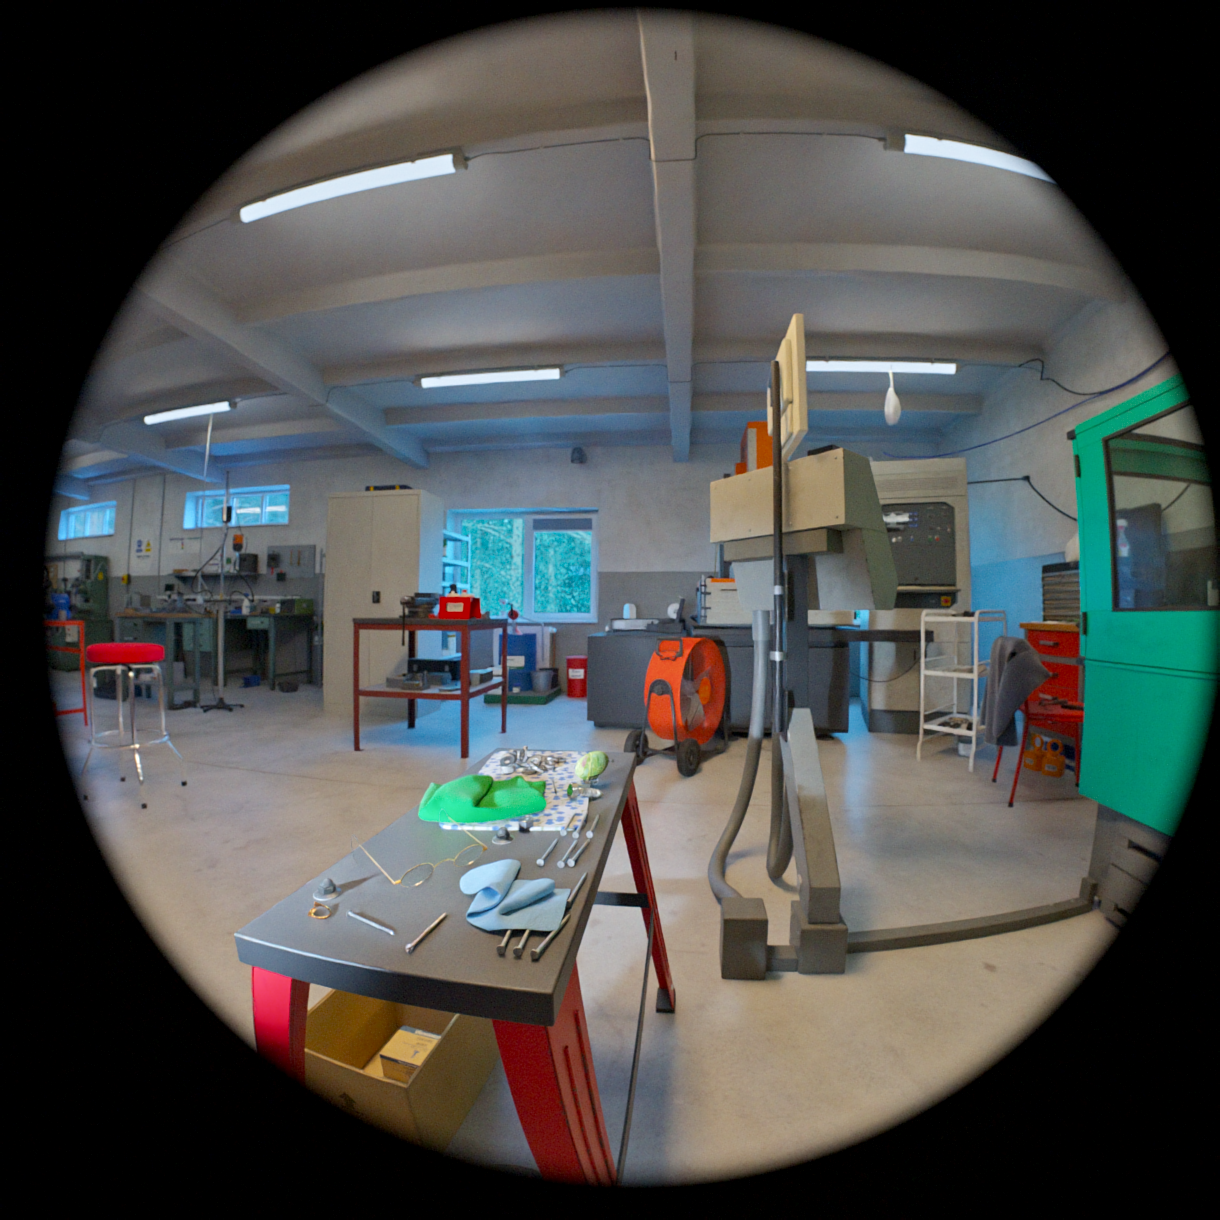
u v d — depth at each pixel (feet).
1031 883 4.943
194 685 14.355
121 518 21.245
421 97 5.765
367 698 14.027
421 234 8.583
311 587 19.984
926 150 5.724
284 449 19.589
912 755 10.290
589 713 12.570
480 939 1.489
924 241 8.461
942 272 8.685
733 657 11.812
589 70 5.562
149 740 9.914
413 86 5.544
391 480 19.762
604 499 18.896
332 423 16.699
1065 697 8.724
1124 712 3.974
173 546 20.800
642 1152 2.290
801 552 5.001
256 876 5.069
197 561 20.633
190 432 17.156
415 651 12.764
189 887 4.588
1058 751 8.441
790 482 5.097
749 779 6.141
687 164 6.176
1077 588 8.844
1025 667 6.994
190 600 14.491
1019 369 12.492
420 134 6.289
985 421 14.514
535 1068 1.275
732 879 5.523
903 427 17.272
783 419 5.305
